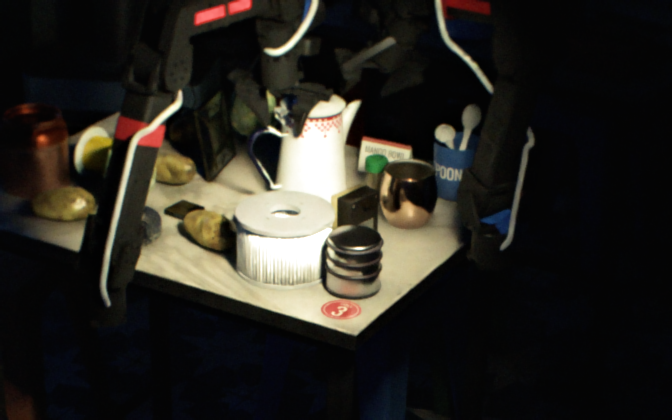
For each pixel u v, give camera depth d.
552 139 4.181
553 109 3.809
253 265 2.322
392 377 2.917
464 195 2.359
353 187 2.425
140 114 2.126
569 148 4.745
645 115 3.931
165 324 3.168
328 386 2.332
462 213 2.377
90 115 4.505
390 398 2.933
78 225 2.494
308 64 5.303
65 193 2.487
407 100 4.492
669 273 3.859
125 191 2.149
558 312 3.849
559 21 3.285
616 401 3.505
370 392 2.942
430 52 3.293
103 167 2.595
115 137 2.151
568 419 3.436
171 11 2.082
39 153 2.536
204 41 5.484
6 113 2.562
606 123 3.747
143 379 3.522
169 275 2.355
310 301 2.298
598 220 3.857
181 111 2.861
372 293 2.311
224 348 3.649
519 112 2.243
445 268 2.435
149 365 3.576
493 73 3.287
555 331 3.768
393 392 2.935
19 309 2.928
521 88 2.198
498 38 2.177
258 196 2.377
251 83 2.402
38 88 4.521
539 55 2.173
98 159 2.594
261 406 3.120
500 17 2.159
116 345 3.647
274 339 3.036
